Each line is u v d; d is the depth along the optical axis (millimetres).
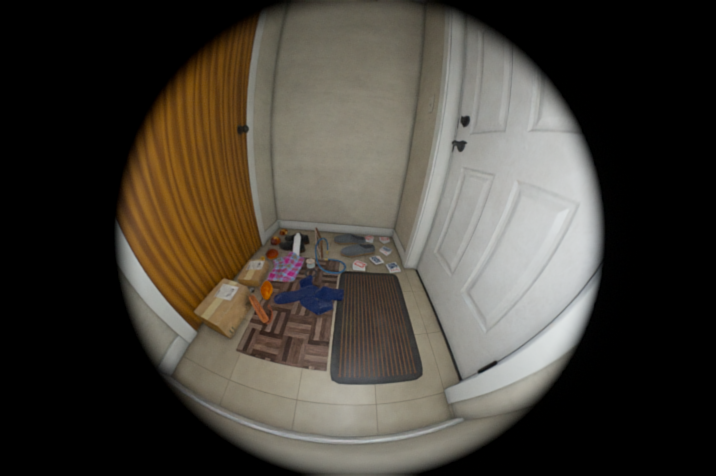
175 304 352
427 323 712
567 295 161
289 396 356
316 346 564
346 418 319
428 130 817
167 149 275
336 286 909
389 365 514
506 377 198
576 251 155
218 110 457
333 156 1179
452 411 313
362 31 624
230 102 509
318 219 1463
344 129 1071
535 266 276
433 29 476
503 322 342
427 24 514
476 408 235
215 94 394
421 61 754
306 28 577
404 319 732
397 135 1097
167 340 268
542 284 240
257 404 294
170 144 281
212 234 611
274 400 327
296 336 588
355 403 371
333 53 732
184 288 415
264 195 1144
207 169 514
